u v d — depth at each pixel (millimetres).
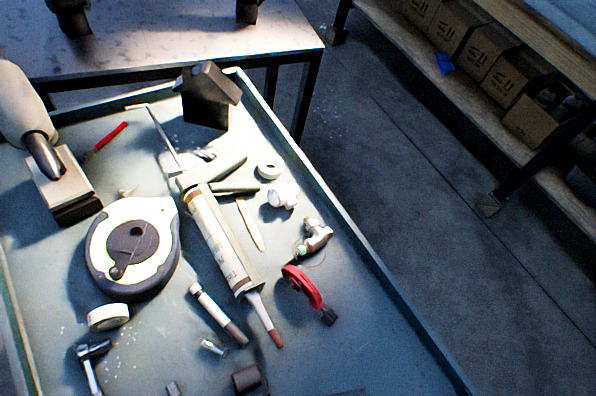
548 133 1753
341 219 754
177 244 642
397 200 1898
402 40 2171
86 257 599
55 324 575
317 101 2177
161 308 618
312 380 604
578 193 1761
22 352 534
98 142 753
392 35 2179
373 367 633
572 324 1709
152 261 616
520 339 1618
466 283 1716
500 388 1488
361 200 1854
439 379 644
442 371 650
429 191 1973
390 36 2169
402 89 2393
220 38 980
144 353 578
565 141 1519
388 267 1683
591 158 1812
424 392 627
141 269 605
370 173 1960
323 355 628
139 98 822
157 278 603
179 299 632
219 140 830
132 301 609
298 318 653
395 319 687
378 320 679
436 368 653
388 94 2338
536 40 1372
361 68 2428
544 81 1981
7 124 476
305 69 1119
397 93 2361
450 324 1593
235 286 616
